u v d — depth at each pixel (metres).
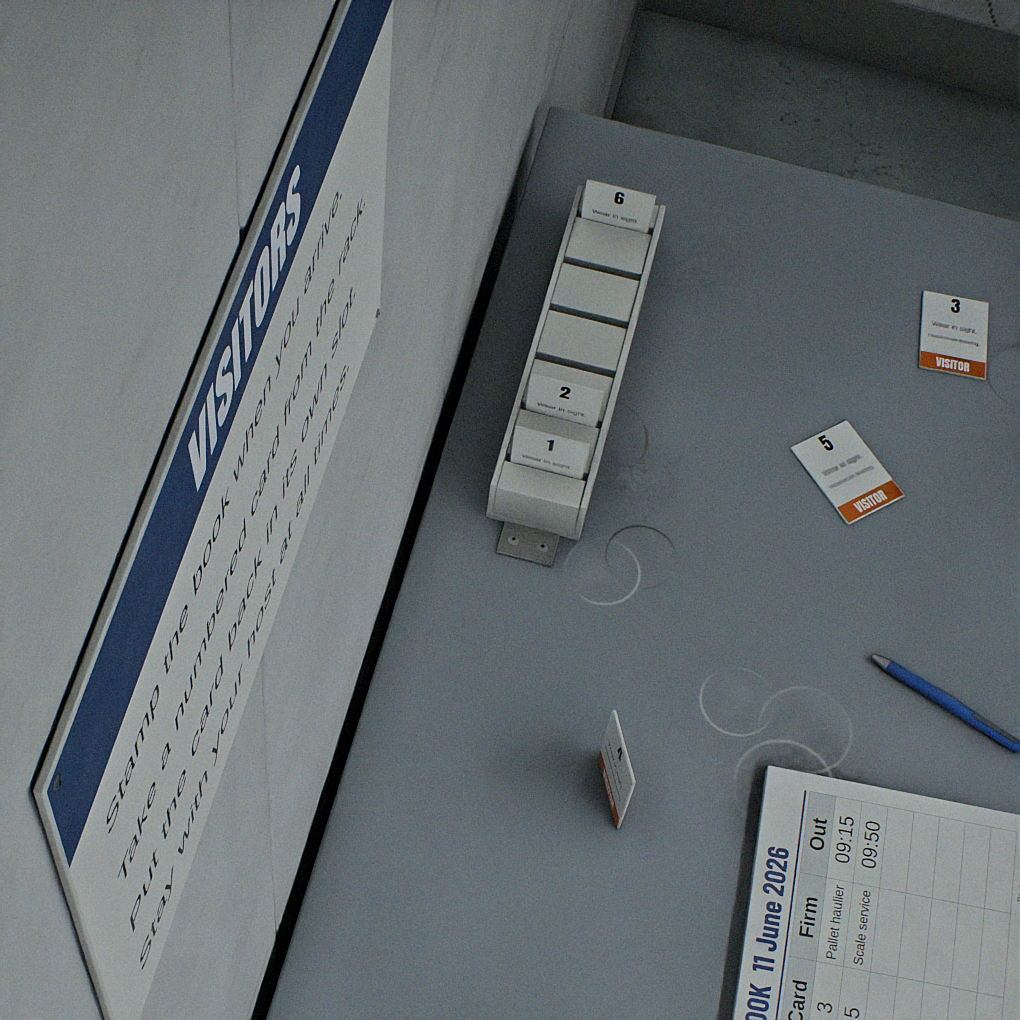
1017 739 1.565
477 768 1.559
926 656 1.608
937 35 2.998
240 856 1.222
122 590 0.721
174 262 0.695
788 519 1.659
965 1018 1.469
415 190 1.221
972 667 1.604
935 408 1.710
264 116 0.770
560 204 1.794
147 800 0.862
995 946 1.493
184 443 0.755
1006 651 1.611
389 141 1.077
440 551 1.639
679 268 1.766
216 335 0.765
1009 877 1.517
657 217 1.727
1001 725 1.583
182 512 0.783
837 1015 1.468
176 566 0.798
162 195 0.656
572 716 1.579
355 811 1.542
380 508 1.464
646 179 1.808
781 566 1.640
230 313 0.774
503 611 1.617
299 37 0.792
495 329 1.733
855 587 1.633
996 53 2.994
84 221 0.580
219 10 0.662
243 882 1.263
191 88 0.655
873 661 1.605
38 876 0.732
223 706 0.989
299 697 1.298
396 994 1.481
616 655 1.602
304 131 0.819
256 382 0.860
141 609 0.757
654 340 1.732
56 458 0.617
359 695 1.650
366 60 0.913
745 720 1.580
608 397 1.648
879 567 1.641
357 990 1.482
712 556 1.642
